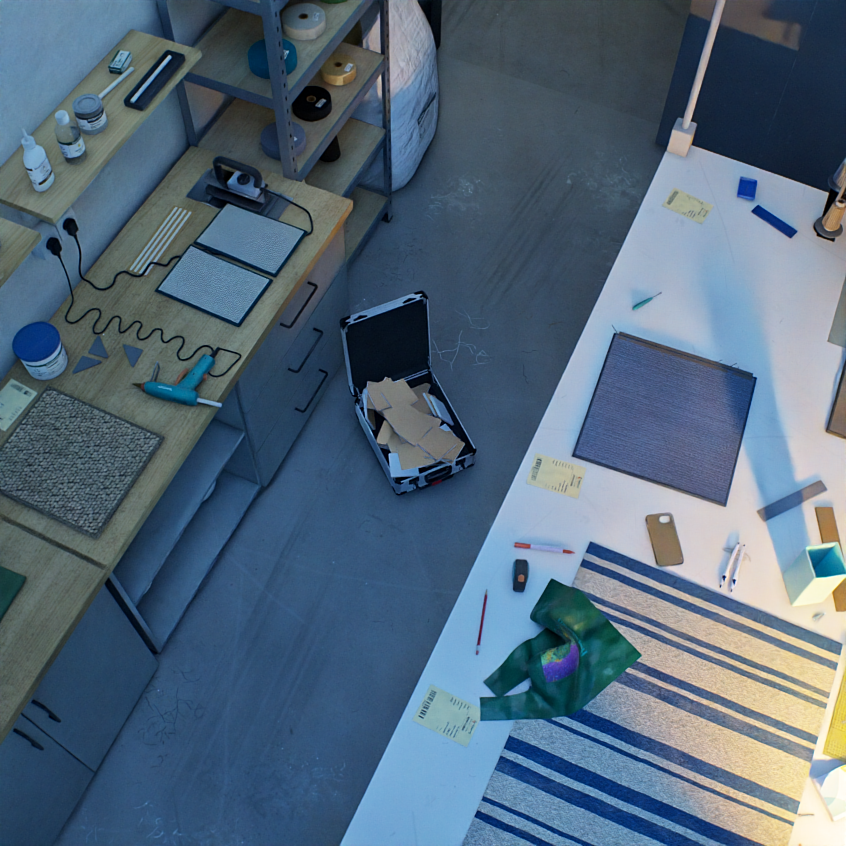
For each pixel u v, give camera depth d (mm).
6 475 2674
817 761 2358
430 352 3729
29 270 2828
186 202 3207
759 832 2267
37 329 2804
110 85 2689
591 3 5172
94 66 2747
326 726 3232
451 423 3742
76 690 2705
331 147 3765
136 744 3184
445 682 2446
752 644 2504
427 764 2343
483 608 2540
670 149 3388
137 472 2688
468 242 4297
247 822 3069
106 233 3125
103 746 3024
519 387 3923
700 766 2345
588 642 2491
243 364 2903
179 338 2932
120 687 2985
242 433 3225
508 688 2428
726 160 3389
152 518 3063
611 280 3104
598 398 2867
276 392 3308
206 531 3450
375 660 3351
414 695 2428
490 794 2305
